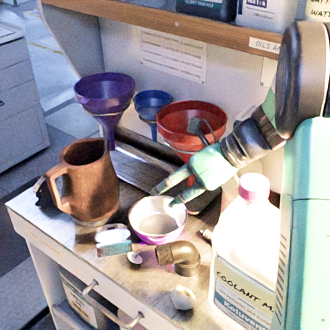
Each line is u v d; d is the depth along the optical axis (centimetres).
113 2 73.6
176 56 91.2
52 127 312.1
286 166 35.9
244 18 64.3
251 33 59.4
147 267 84.0
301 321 31.3
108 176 88.0
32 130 265.6
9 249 213.8
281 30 61.6
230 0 66.2
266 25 62.2
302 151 31.7
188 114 93.2
